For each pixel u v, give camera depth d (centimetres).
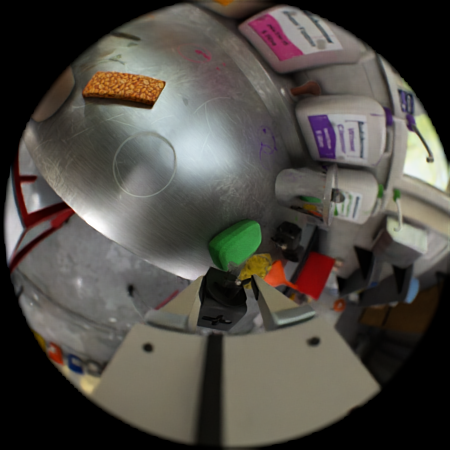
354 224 54.0
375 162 16.1
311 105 18.1
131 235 14.0
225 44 8.8
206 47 8.6
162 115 12.0
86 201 9.0
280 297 9.3
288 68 12.2
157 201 15.4
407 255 18.4
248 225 22.9
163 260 17.8
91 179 8.8
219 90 15.1
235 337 5.2
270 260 33.3
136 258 88.9
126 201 12.7
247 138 22.0
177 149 15.1
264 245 34.6
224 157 20.2
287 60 9.8
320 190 20.8
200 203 19.7
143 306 69.6
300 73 16.9
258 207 28.9
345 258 86.9
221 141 18.9
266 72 13.9
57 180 5.0
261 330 289.9
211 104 15.5
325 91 17.8
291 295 81.0
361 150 17.2
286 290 70.9
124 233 13.3
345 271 104.6
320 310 236.9
